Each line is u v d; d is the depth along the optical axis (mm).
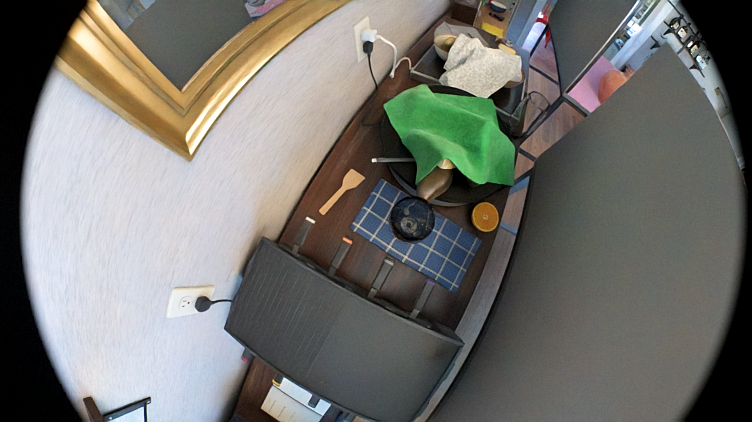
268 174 382
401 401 289
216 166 249
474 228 476
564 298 270
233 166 284
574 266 279
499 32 780
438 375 301
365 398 292
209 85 158
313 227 483
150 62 78
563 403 145
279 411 489
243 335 319
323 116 464
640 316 107
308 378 301
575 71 586
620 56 889
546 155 523
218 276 337
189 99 143
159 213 174
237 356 494
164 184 170
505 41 641
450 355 311
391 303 422
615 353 118
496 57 436
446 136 375
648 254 126
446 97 456
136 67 65
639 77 142
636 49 643
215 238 301
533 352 272
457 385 429
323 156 566
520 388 243
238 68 179
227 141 249
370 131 542
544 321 291
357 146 532
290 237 478
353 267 460
